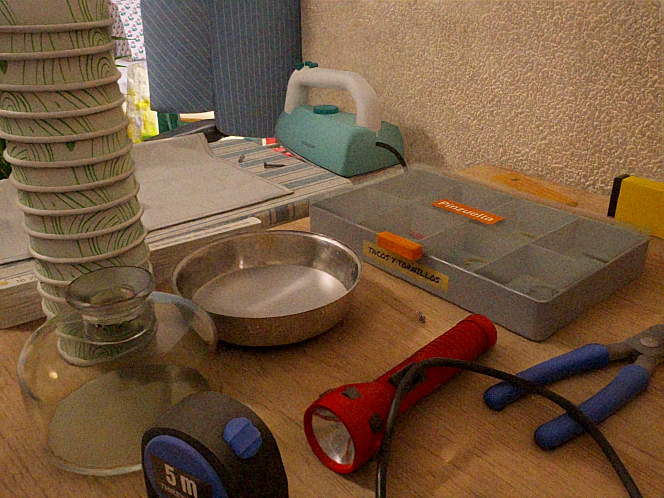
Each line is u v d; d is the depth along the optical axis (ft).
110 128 1.287
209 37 3.558
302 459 1.167
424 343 1.508
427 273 1.706
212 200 2.585
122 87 11.653
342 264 1.707
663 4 2.114
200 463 0.913
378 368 1.419
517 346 1.491
